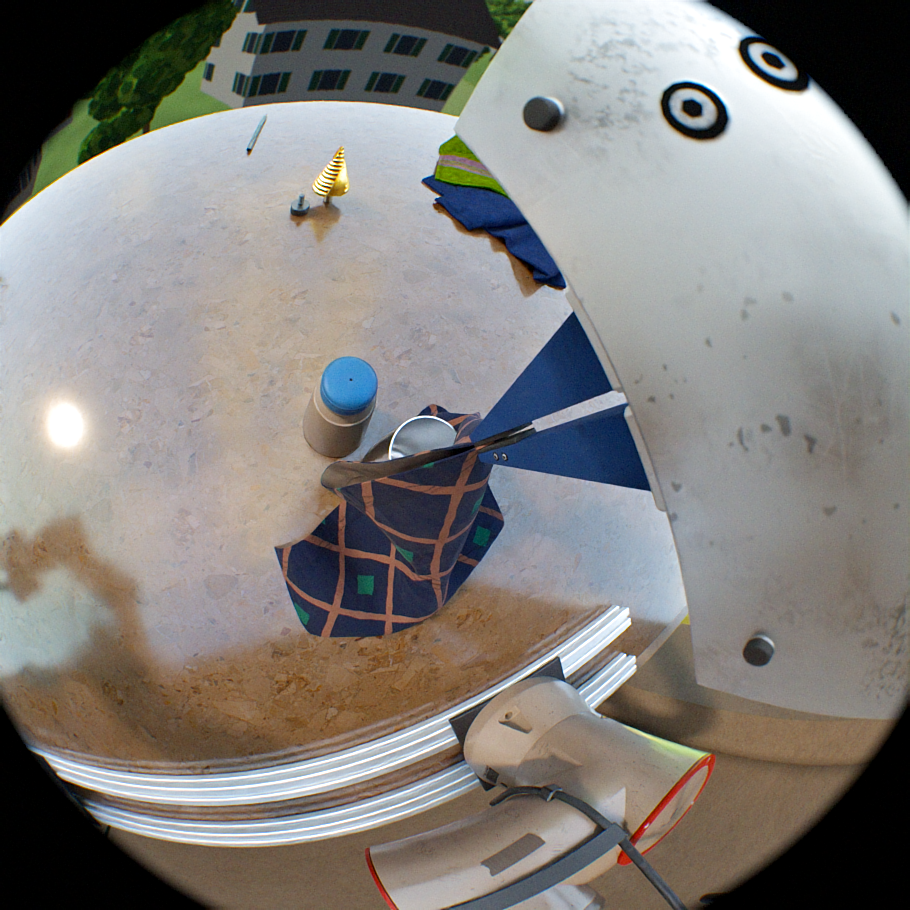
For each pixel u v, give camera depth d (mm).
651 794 107
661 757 137
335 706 251
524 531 374
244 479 264
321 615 252
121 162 182
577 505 414
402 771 255
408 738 253
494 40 3093
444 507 186
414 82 4483
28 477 134
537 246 466
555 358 80
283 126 334
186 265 257
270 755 205
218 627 225
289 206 322
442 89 4698
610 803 115
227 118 285
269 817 168
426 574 254
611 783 133
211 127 270
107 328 206
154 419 230
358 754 235
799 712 230
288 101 4256
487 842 103
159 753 140
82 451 184
